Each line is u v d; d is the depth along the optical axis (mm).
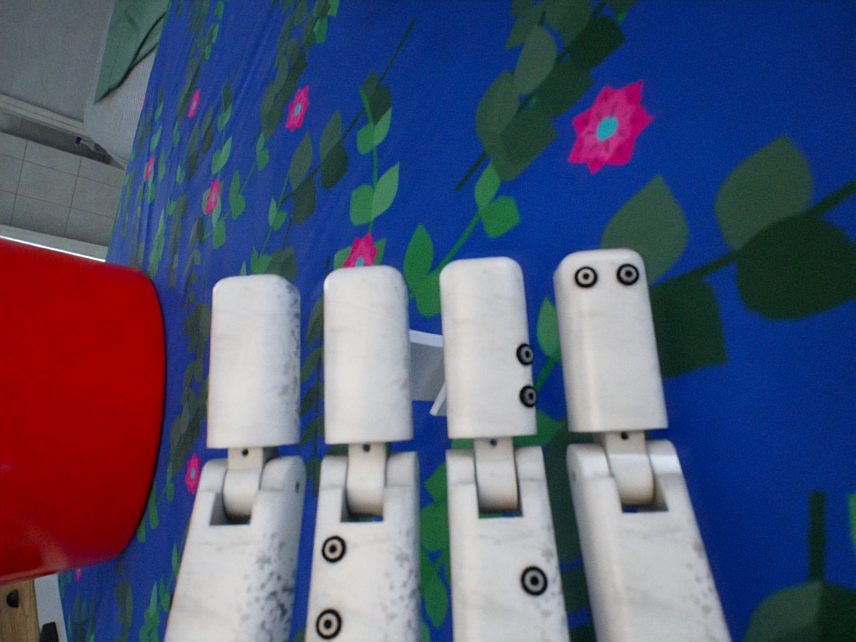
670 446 72
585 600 118
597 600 64
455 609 62
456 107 173
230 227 301
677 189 116
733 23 111
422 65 189
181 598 65
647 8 127
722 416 103
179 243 366
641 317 73
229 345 78
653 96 123
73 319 314
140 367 333
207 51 381
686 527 63
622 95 129
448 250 166
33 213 3492
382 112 204
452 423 74
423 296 172
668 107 119
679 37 120
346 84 227
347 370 75
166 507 318
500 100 159
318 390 210
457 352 74
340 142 224
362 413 74
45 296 310
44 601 555
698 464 105
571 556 122
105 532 330
